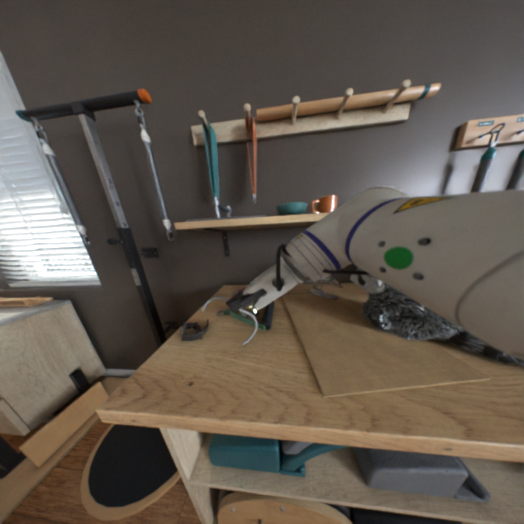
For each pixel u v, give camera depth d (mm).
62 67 500
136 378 231
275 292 201
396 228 101
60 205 691
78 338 823
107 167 506
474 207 72
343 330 315
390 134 474
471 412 168
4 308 722
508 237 56
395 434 153
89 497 496
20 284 878
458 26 394
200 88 483
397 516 360
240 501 347
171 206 608
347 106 433
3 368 596
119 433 659
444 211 81
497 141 417
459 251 68
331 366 231
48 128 561
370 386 198
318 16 411
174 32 448
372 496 293
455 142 466
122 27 455
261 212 583
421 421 162
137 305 783
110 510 470
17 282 913
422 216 90
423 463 279
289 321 364
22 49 495
